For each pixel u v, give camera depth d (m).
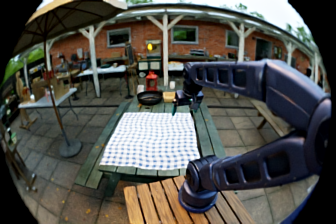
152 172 0.950
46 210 0.994
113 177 1.252
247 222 0.485
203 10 2.546
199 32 5.178
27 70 3.903
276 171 0.200
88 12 1.747
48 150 2.030
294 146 0.150
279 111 0.185
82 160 1.948
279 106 0.183
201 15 2.863
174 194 0.701
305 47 2.378
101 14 1.924
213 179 0.403
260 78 0.213
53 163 1.789
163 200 0.669
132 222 0.547
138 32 5.279
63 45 5.390
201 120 2.086
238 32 2.973
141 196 0.688
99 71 3.851
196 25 5.039
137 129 1.388
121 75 6.203
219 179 0.382
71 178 1.615
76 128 2.691
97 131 2.622
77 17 1.789
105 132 1.848
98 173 1.257
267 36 4.812
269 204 1.179
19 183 1.069
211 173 0.422
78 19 1.878
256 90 0.231
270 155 0.222
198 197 0.544
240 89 0.278
